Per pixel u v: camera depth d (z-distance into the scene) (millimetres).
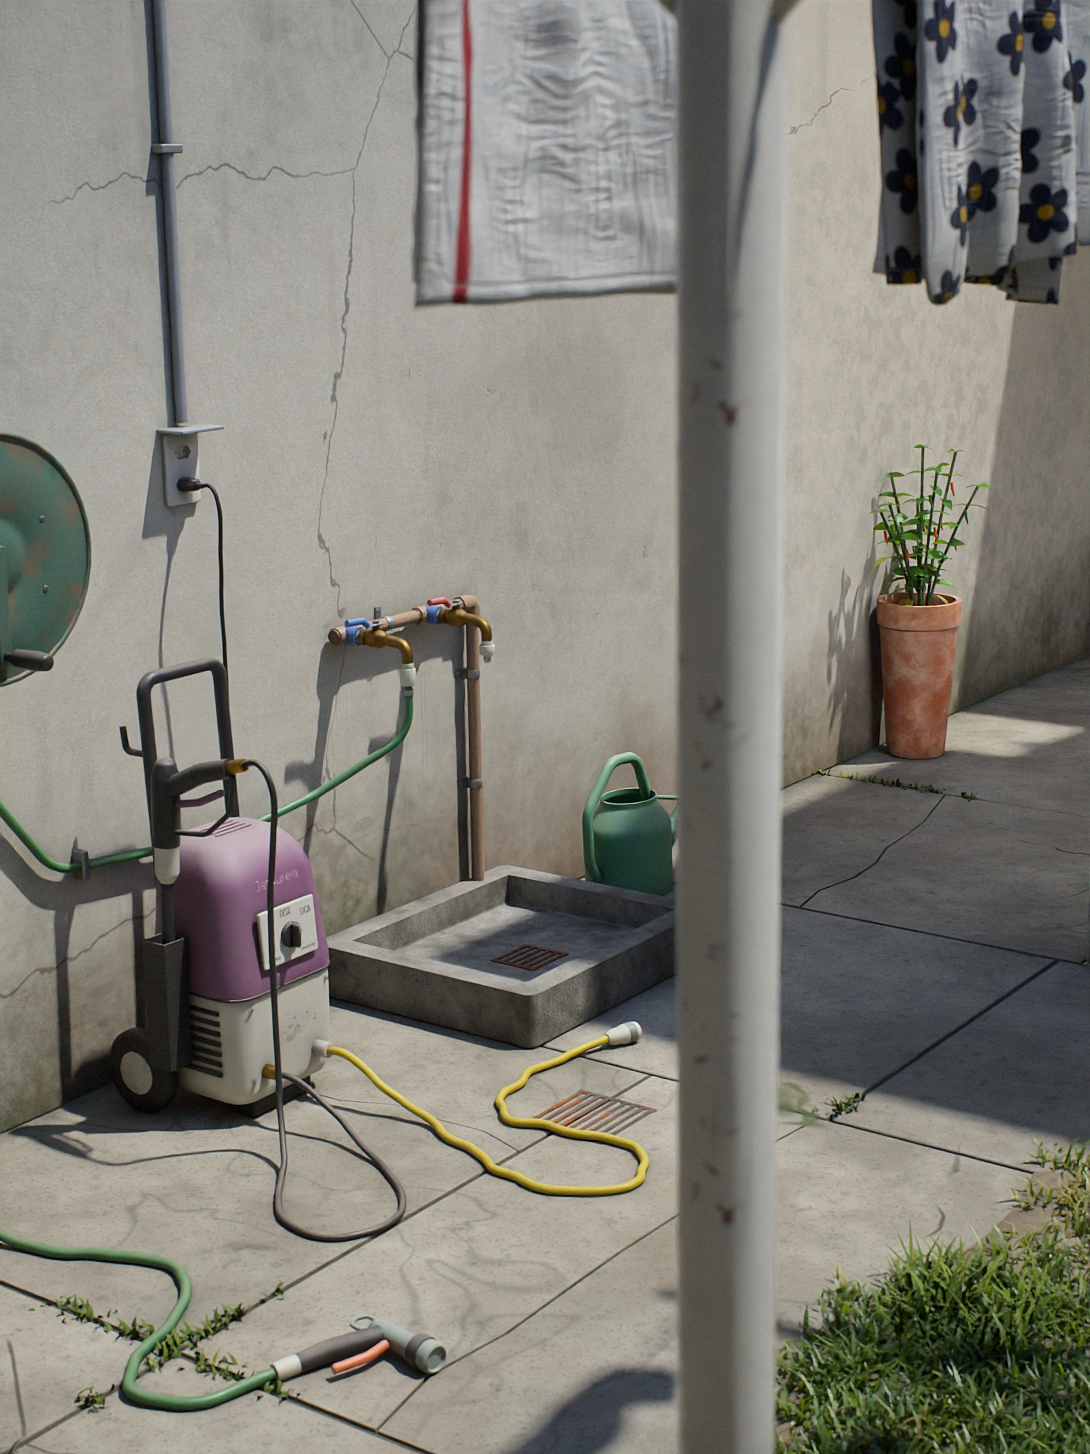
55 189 3436
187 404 3719
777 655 1032
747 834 1038
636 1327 2960
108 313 3554
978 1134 3531
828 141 5289
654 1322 2972
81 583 3292
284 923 3583
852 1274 3092
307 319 3926
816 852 4991
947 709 5752
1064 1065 3795
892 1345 2849
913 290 5728
